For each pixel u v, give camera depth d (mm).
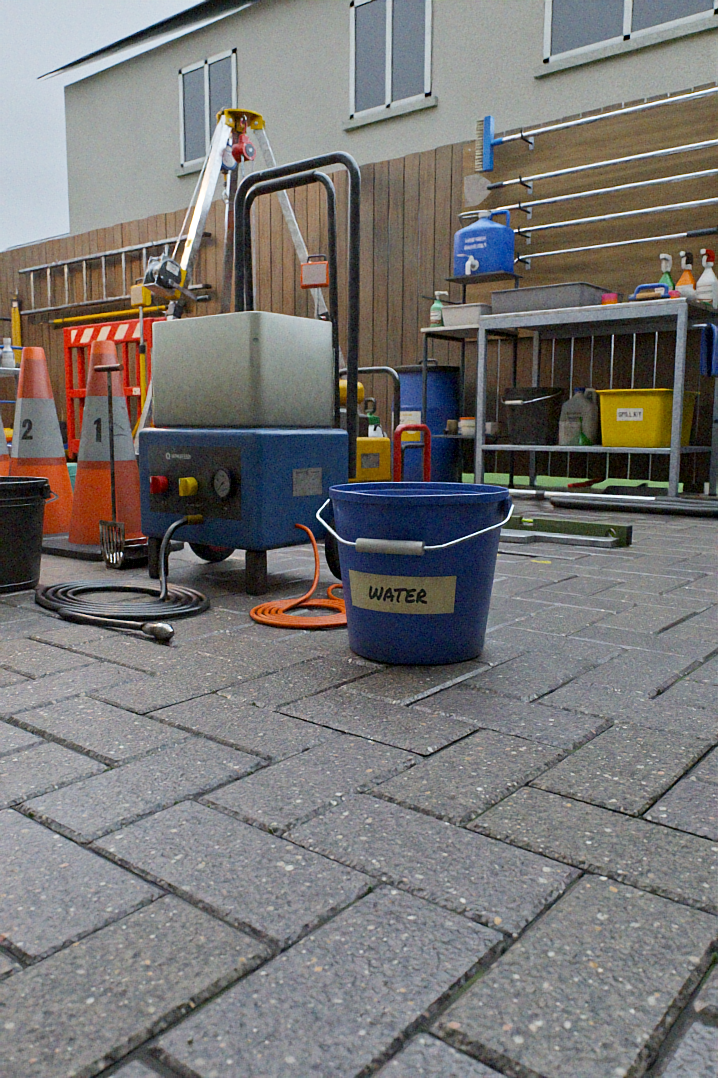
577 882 574
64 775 740
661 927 518
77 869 584
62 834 639
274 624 1285
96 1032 425
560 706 931
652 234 3888
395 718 886
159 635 1188
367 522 1054
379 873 583
